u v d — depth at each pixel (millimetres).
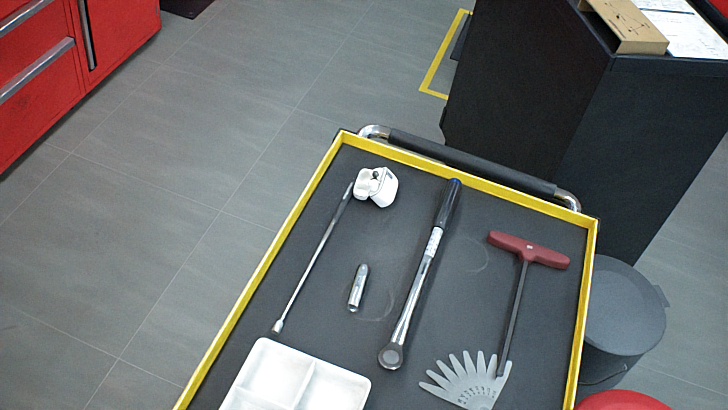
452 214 971
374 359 809
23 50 1889
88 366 1630
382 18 3026
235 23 2827
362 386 770
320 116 2461
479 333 858
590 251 972
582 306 901
